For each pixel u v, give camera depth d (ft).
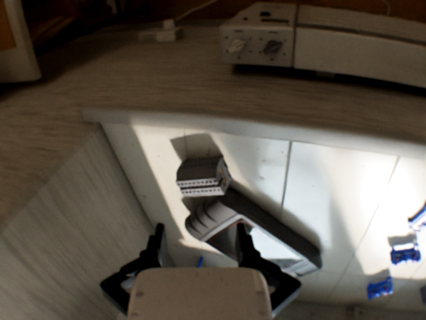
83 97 1.669
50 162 1.122
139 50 2.480
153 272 0.658
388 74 1.397
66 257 1.148
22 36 1.645
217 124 1.192
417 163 1.016
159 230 0.843
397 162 1.047
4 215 0.880
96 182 1.365
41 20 3.980
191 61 2.051
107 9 3.636
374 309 1.826
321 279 1.719
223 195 1.343
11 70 1.875
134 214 1.666
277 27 1.443
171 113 1.228
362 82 1.640
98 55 2.523
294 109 1.355
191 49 2.341
